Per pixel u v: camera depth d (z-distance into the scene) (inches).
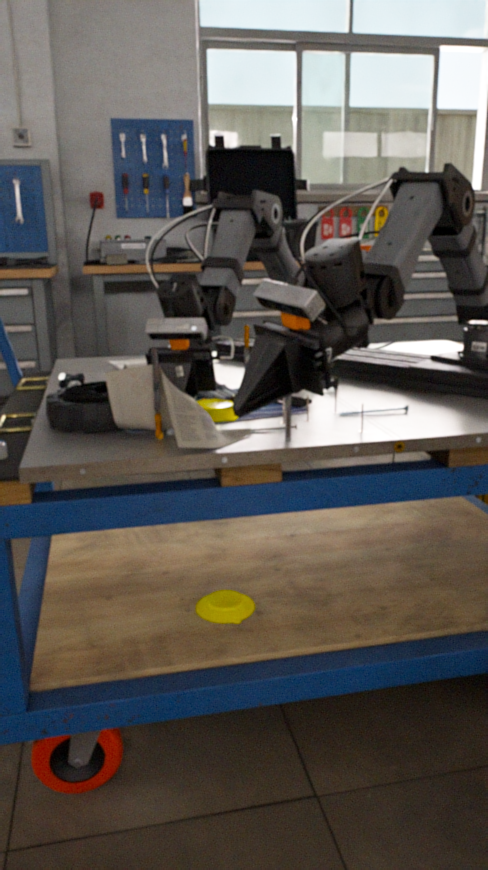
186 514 38.78
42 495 38.03
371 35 153.68
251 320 137.78
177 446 38.21
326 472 40.98
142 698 41.41
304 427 41.62
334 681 43.92
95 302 130.60
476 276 45.30
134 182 145.98
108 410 40.75
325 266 32.29
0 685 39.30
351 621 48.26
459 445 39.78
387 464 42.23
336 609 49.85
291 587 53.11
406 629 47.16
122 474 36.17
